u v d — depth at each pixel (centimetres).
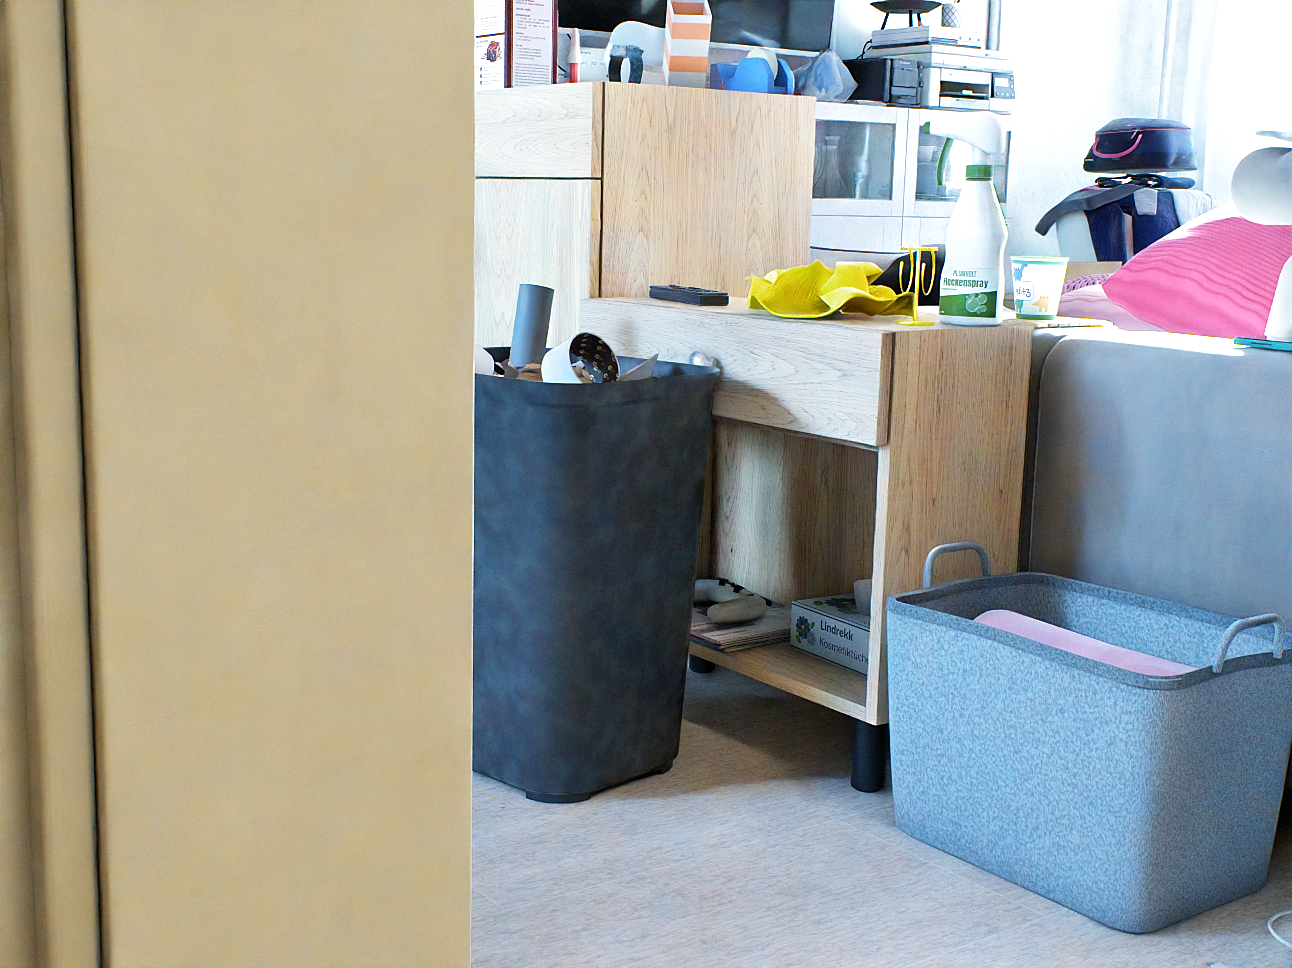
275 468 42.9
